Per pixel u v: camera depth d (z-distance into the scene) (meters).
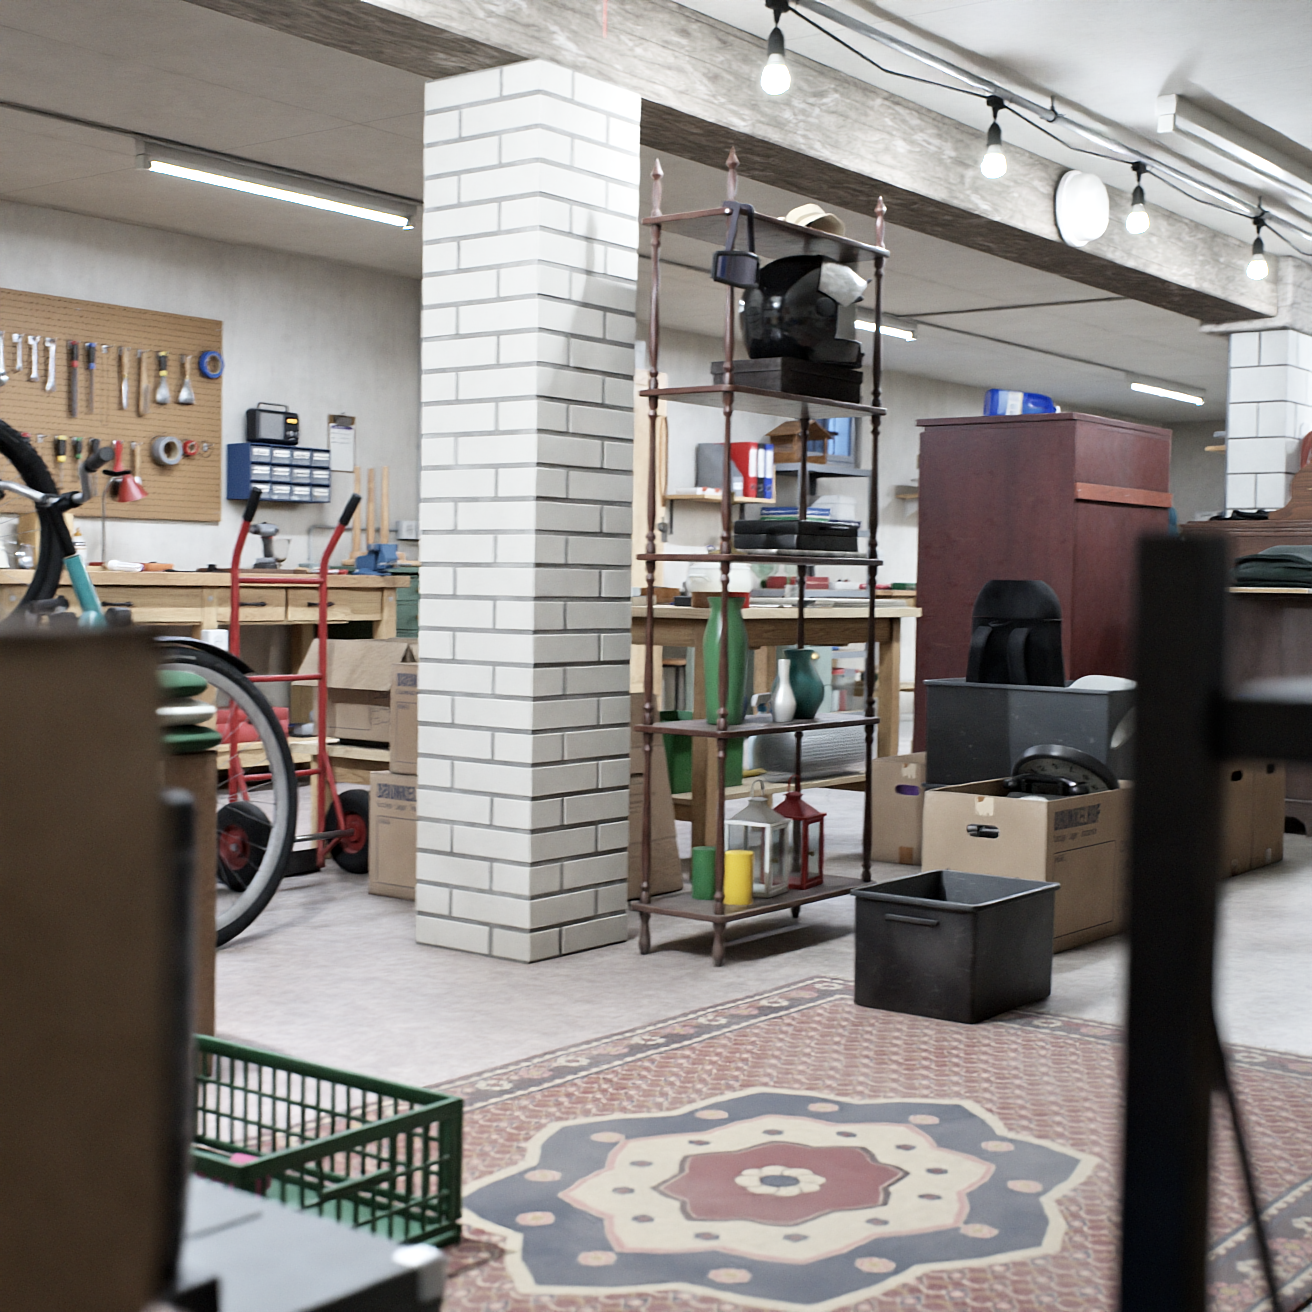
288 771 4.583
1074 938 4.566
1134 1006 0.714
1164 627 0.703
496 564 4.303
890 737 6.275
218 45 5.059
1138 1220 0.715
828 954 4.442
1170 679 0.703
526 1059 3.402
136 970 0.518
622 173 4.428
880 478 12.444
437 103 4.381
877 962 3.845
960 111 5.637
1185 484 15.982
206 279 7.993
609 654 4.458
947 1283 2.344
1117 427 7.504
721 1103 3.136
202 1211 1.318
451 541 4.385
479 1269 2.366
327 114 5.798
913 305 9.568
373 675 5.524
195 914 1.120
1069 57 5.044
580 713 4.383
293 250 8.239
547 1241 2.470
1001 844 4.508
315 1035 3.581
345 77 5.364
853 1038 3.599
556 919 4.341
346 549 8.688
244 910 4.440
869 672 4.759
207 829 3.227
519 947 4.286
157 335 7.775
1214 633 0.702
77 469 7.493
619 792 4.508
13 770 0.483
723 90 4.770
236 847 5.163
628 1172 2.763
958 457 7.514
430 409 4.418
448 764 4.408
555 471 4.278
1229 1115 0.777
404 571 8.303
